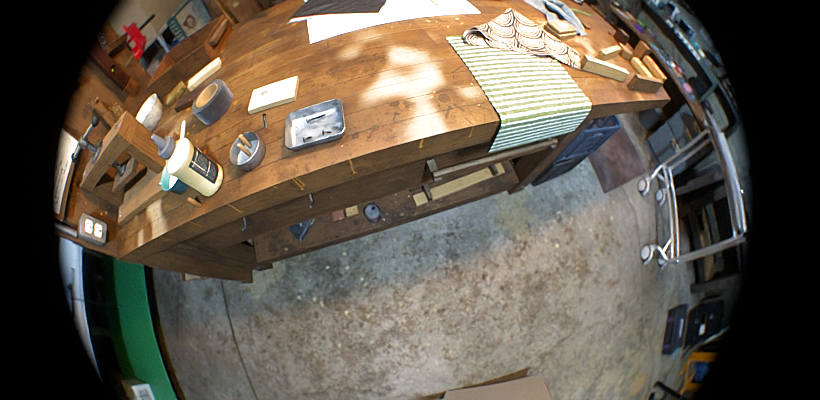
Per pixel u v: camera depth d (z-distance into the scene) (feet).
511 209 4.104
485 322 3.532
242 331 3.461
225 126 1.328
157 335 3.177
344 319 3.596
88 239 0.635
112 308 2.540
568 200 4.131
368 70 1.409
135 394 1.389
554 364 3.177
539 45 1.462
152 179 1.148
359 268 3.853
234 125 1.323
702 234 2.835
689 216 3.363
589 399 2.761
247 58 1.566
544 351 3.285
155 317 3.335
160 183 1.123
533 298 3.610
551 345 3.308
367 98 1.331
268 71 1.472
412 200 3.615
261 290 3.722
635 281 3.503
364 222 3.527
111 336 2.206
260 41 1.641
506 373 3.214
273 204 1.364
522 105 1.296
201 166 0.993
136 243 1.070
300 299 3.691
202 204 1.155
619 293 3.472
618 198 4.117
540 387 2.333
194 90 1.427
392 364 3.355
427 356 3.389
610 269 3.653
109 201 0.947
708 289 2.245
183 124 1.347
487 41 1.490
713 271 2.437
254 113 1.342
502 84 1.356
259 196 1.220
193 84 1.479
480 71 1.390
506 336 3.434
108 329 2.270
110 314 2.457
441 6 1.633
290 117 1.253
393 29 1.563
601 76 1.470
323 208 2.402
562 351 3.244
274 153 1.237
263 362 3.291
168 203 1.166
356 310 3.643
